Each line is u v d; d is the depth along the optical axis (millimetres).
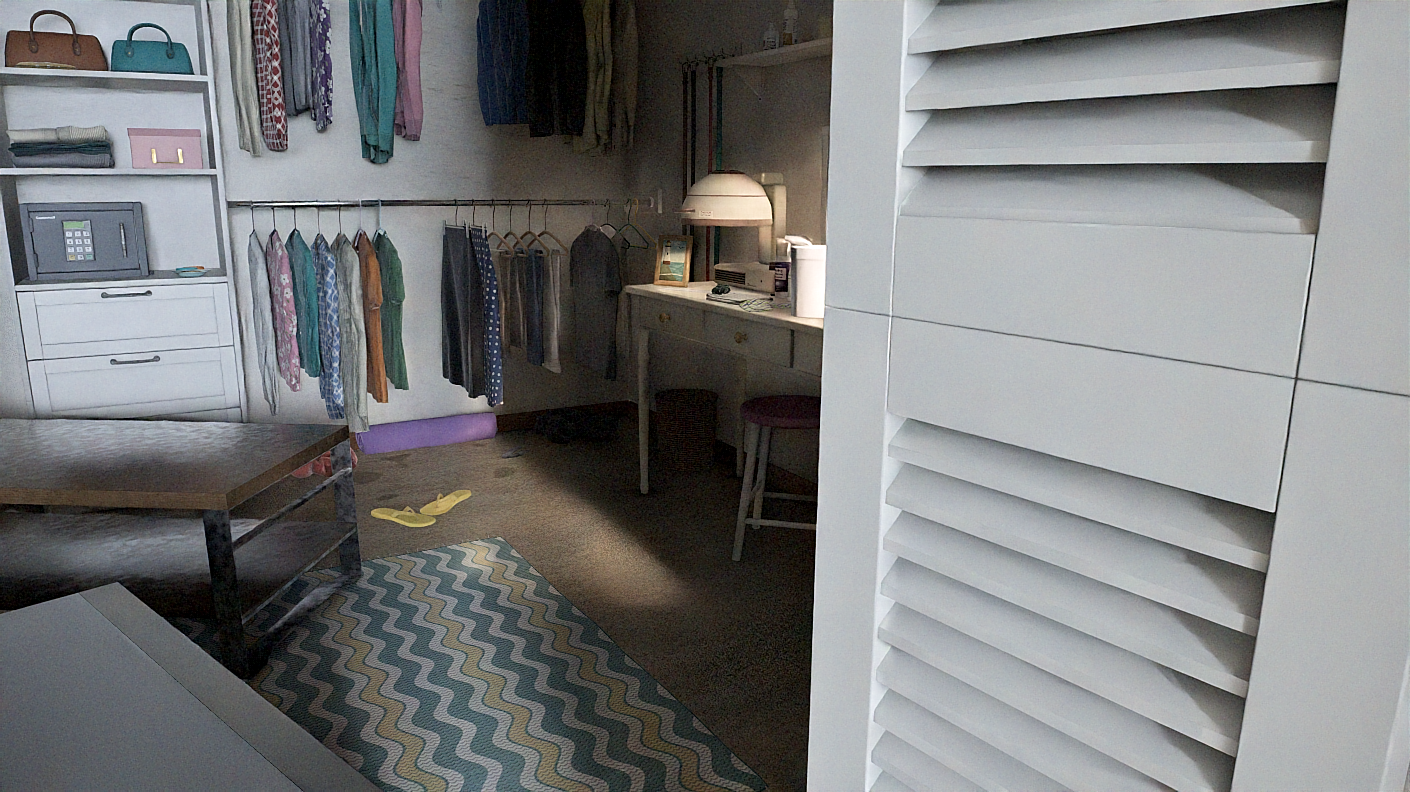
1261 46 329
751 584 2638
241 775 868
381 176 3783
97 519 2611
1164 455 368
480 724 1927
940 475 484
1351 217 304
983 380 434
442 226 3949
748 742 1881
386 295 3514
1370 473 309
